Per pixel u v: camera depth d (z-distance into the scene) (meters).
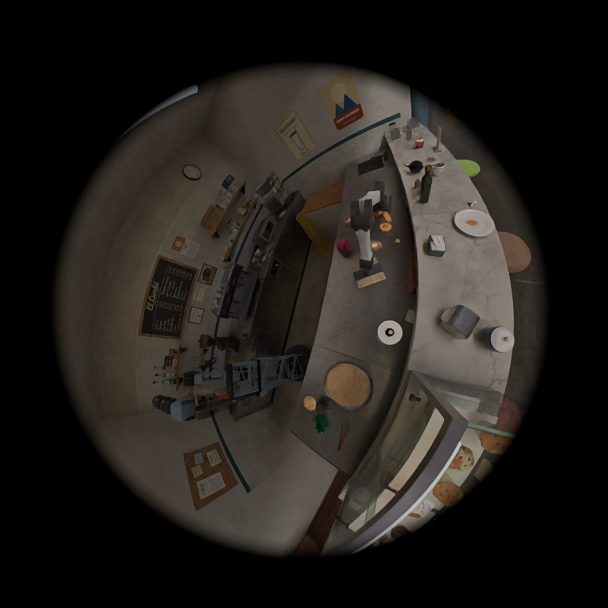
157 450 0.494
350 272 0.813
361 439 0.487
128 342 0.721
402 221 0.604
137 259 0.727
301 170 1.353
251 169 1.379
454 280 0.299
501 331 0.139
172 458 0.515
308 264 2.335
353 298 0.763
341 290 0.832
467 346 0.236
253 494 0.508
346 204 0.956
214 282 1.537
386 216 0.673
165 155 0.486
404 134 0.427
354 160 1.011
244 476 0.661
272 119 0.634
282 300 1.950
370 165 0.923
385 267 0.657
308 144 0.930
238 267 1.352
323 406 0.658
